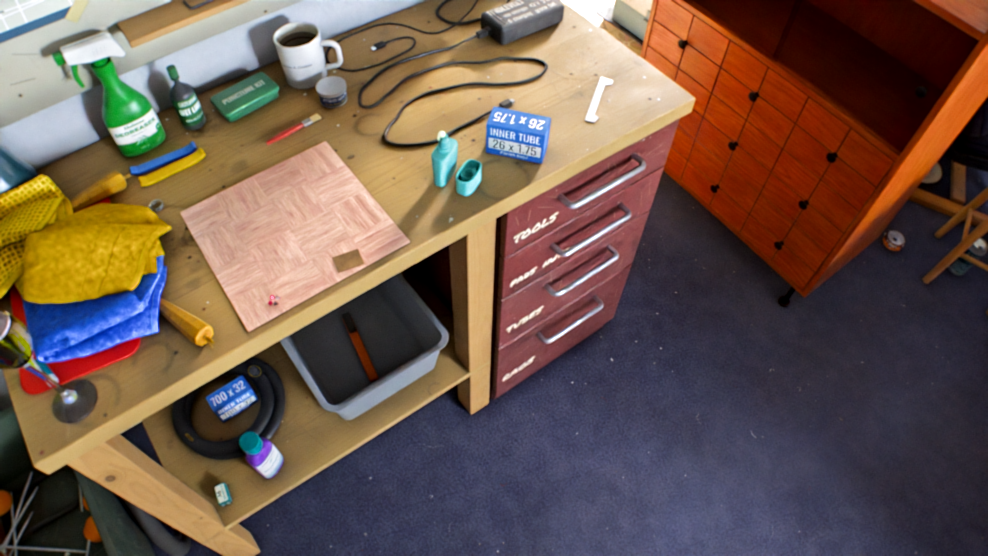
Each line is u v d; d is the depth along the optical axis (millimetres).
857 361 1874
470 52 1230
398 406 1477
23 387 815
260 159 1061
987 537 1581
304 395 1484
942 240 2152
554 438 1725
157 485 1031
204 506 1244
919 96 1235
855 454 1711
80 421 797
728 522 1606
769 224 1799
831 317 1959
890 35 1536
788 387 1822
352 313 1606
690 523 1604
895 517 1612
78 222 903
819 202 1607
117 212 926
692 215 2167
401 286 1496
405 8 1314
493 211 1027
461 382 1648
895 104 1450
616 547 1569
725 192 1887
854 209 1523
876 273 2060
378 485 1639
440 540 1568
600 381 1821
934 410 1788
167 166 1040
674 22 1708
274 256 950
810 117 1500
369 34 1256
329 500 1612
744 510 1624
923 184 2302
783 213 1733
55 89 944
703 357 1871
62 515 1349
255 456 1265
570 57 1231
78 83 920
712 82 1709
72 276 841
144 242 882
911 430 1752
